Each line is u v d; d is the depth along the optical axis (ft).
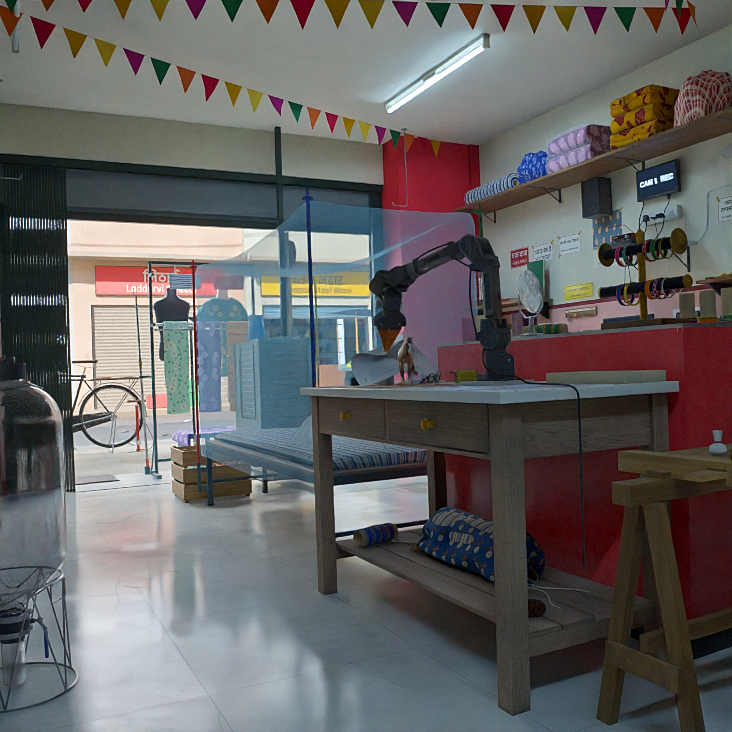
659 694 5.644
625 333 6.762
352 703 5.741
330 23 13.248
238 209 19.104
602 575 7.102
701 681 5.829
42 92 15.819
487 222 20.840
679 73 14.755
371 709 5.626
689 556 6.172
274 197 19.560
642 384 5.946
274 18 12.967
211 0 12.219
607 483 7.017
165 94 16.320
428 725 5.332
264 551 10.814
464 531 7.420
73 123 16.987
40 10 12.223
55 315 16.826
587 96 17.130
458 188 20.808
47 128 16.726
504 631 5.475
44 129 16.696
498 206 19.842
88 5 11.088
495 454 5.523
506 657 5.460
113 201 17.685
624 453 5.301
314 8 12.658
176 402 18.989
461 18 13.218
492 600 6.354
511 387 6.025
